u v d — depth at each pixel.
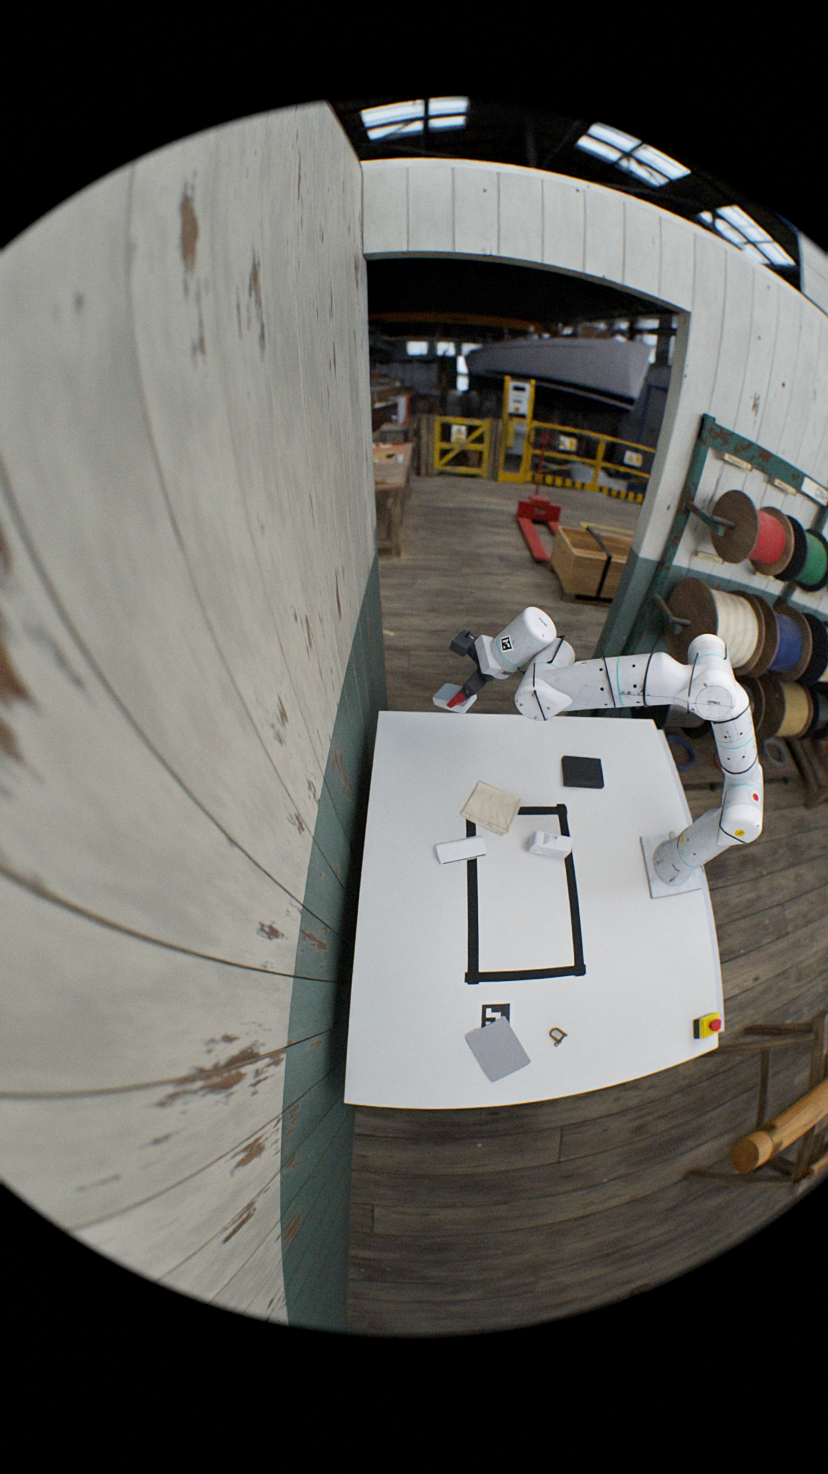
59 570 0.153
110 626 0.210
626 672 0.689
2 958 0.091
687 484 1.051
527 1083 0.650
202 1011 0.284
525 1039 0.735
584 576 2.963
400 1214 0.636
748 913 1.454
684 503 1.101
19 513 0.110
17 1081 0.054
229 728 0.410
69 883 0.162
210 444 0.286
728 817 0.697
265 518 0.452
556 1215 0.546
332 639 0.889
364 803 1.486
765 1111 0.474
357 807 1.321
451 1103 0.628
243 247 0.168
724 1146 0.545
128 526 0.208
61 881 0.155
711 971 0.766
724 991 1.206
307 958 0.676
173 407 0.212
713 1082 0.876
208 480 0.301
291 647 0.611
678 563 1.362
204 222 0.095
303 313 0.385
